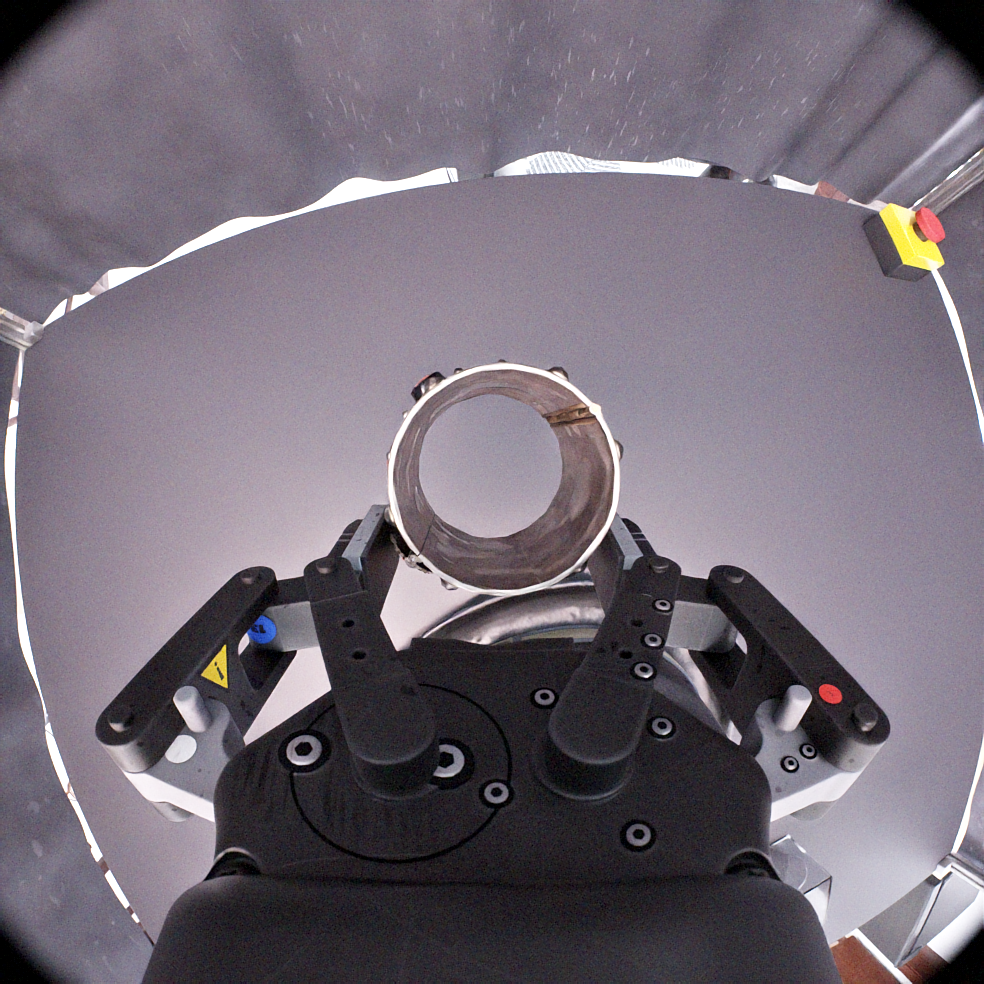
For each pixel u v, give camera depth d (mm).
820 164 288
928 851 268
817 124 239
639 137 288
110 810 274
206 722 62
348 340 307
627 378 306
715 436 303
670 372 306
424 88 227
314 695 288
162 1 89
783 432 304
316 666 290
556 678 70
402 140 272
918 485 302
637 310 310
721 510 299
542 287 310
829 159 277
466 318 308
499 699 66
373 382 305
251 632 95
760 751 57
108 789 276
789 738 58
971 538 298
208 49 137
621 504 299
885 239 297
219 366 306
